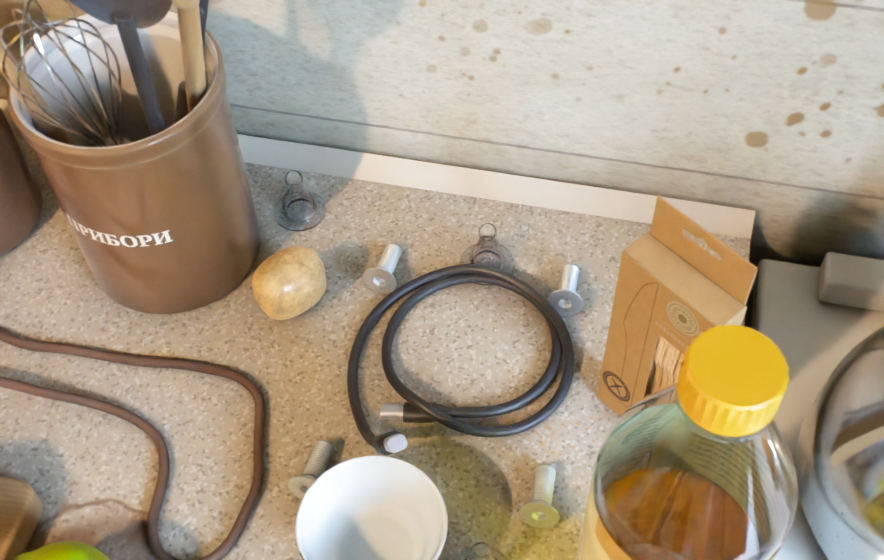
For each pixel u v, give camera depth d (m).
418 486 0.607
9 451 0.667
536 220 0.766
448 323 0.716
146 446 0.667
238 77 0.761
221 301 0.731
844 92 0.655
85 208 0.642
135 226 0.649
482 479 0.648
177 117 0.689
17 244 0.765
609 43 0.665
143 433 0.672
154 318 0.724
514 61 0.693
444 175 0.782
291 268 0.688
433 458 0.657
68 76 0.674
